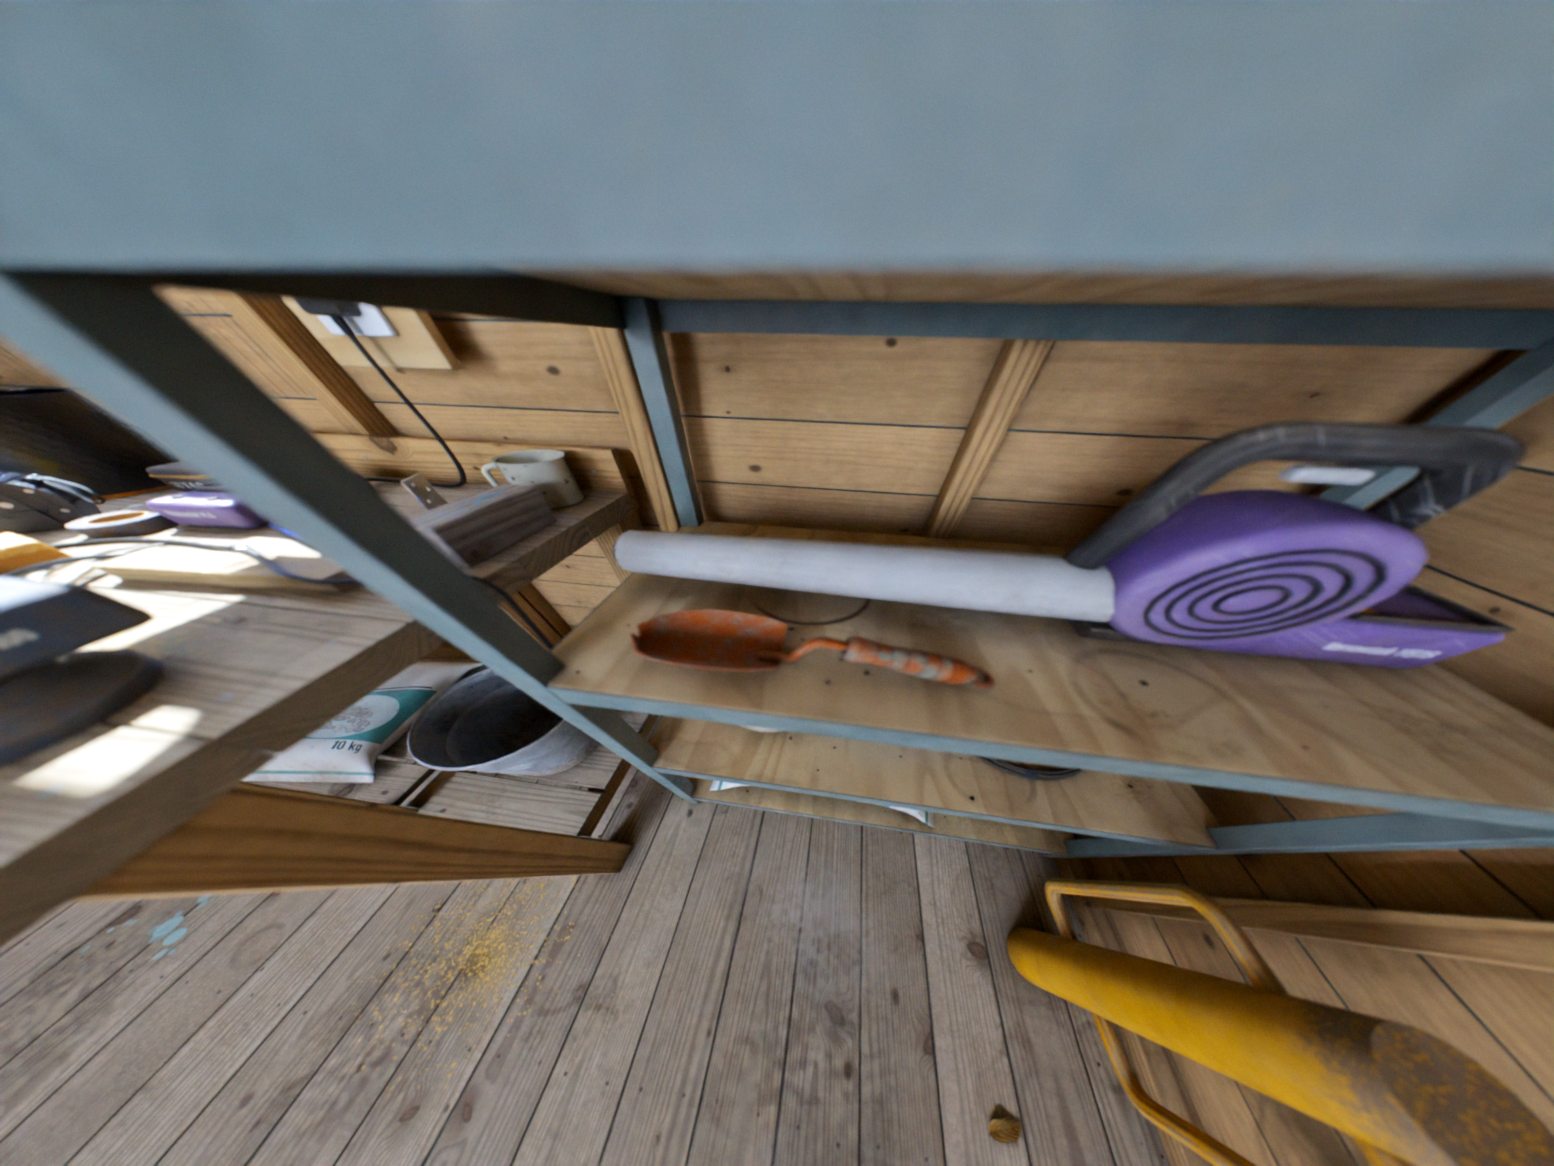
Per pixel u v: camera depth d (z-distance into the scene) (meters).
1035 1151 0.491
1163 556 0.271
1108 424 0.429
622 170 0.061
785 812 0.764
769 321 0.355
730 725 0.597
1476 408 0.324
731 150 0.057
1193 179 0.054
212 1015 0.575
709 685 0.299
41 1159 0.471
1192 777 0.260
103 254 0.081
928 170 0.056
